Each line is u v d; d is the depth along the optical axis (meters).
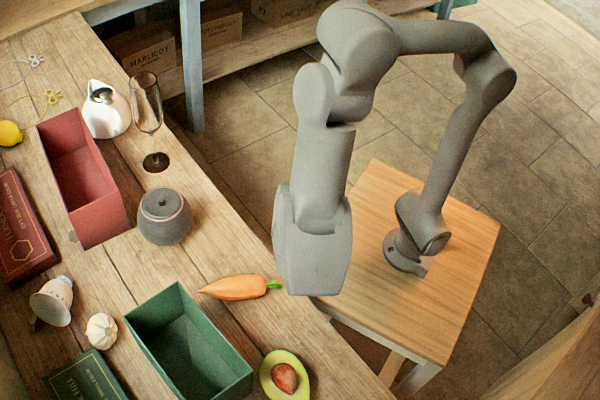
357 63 0.451
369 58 0.449
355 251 0.944
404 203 0.870
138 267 0.819
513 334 1.699
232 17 2.164
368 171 1.076
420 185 1.064
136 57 1.940
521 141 2.402
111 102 0.941
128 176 0.942
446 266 0.937
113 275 0.804
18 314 0.731
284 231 0.549
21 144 0.973
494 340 1.681
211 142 2.185
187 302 0.704
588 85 2.888
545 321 1.743
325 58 0.498
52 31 1.260
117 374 0.695
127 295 0.784
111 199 0.779
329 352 0.755
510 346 1.668
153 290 0.795
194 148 2.155
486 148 2.330
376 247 0.953
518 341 1.680
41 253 0.777
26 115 1.032
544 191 2.187
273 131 2.261
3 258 0.760
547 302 1.795
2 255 0.763
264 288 0.787
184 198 0.836
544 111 2.602
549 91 2.748
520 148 2.365
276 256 0.621
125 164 0.961
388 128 2.345
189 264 0.834
